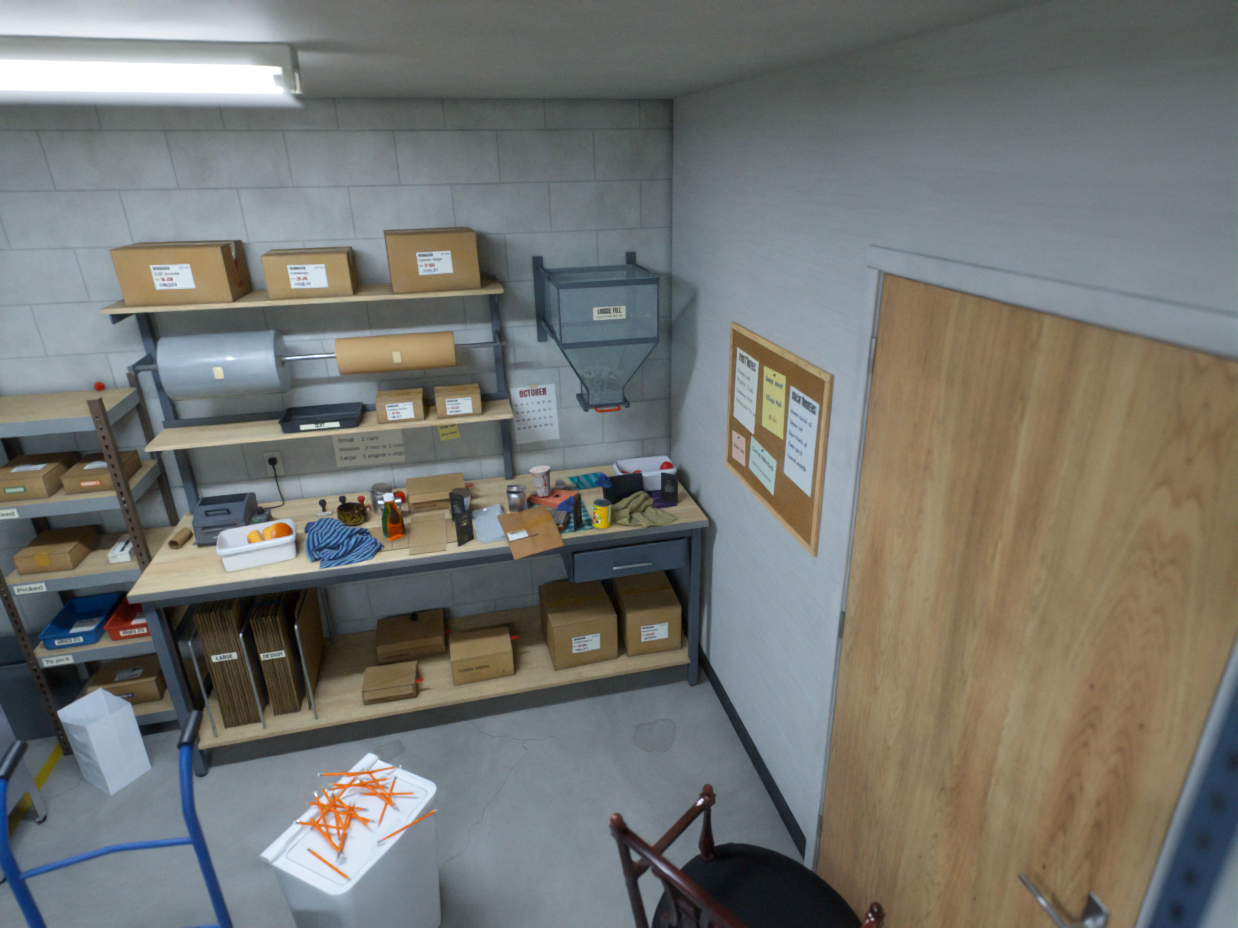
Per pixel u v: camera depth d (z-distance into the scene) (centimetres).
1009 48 132.0
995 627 151.8
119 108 270.2
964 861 171.2
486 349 334.3
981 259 144.0
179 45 147.3
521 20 129.2
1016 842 153.1
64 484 281.8
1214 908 111.9
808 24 138.6
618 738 318.8
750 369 259.8
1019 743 148.8
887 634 192.6
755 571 279.1
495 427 349.1
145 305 269.1
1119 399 117.7
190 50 148.0
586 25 135.0
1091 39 115.9
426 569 293.3
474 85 242.9
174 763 310.9
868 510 195.1
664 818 280.3
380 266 310.7
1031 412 135.9
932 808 181.5
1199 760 110.0
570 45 158.9
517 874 259.7
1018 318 136.6
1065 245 124.5
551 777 299.5
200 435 299.9
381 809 217.3
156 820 284.4
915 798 188.4
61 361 295.9
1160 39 105.4
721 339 287.9
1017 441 140.1
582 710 335.2
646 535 312.0
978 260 144.9
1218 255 100.5
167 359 274.2
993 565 150.3
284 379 303.4
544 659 344.3
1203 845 55.5
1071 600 131.6
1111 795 128.1
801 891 205.5
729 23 135.7
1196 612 109.2
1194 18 100.6
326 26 132.9
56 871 265.4
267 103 280.2
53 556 291.1
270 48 150.9
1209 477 105.1
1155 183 108.1
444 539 299.0
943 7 125.5
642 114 313.2
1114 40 112.2
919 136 158.4
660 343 353.2
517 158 307.8
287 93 264.7
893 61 164.5
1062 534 132.0
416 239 281.9
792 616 250.1
